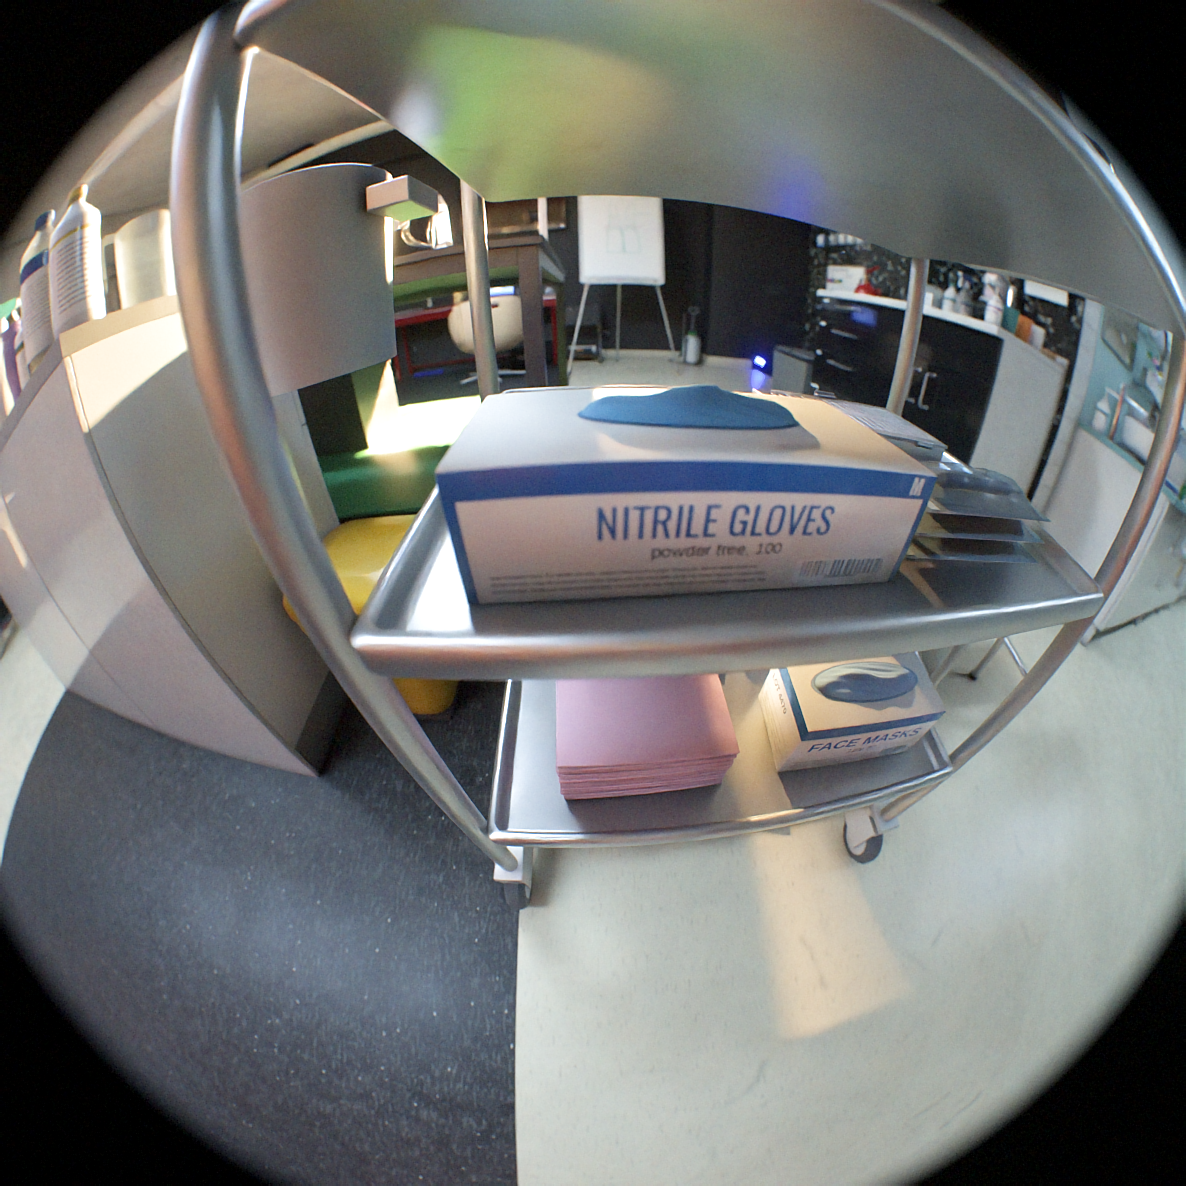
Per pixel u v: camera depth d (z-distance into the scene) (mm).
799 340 3655
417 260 583
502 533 167
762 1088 230
